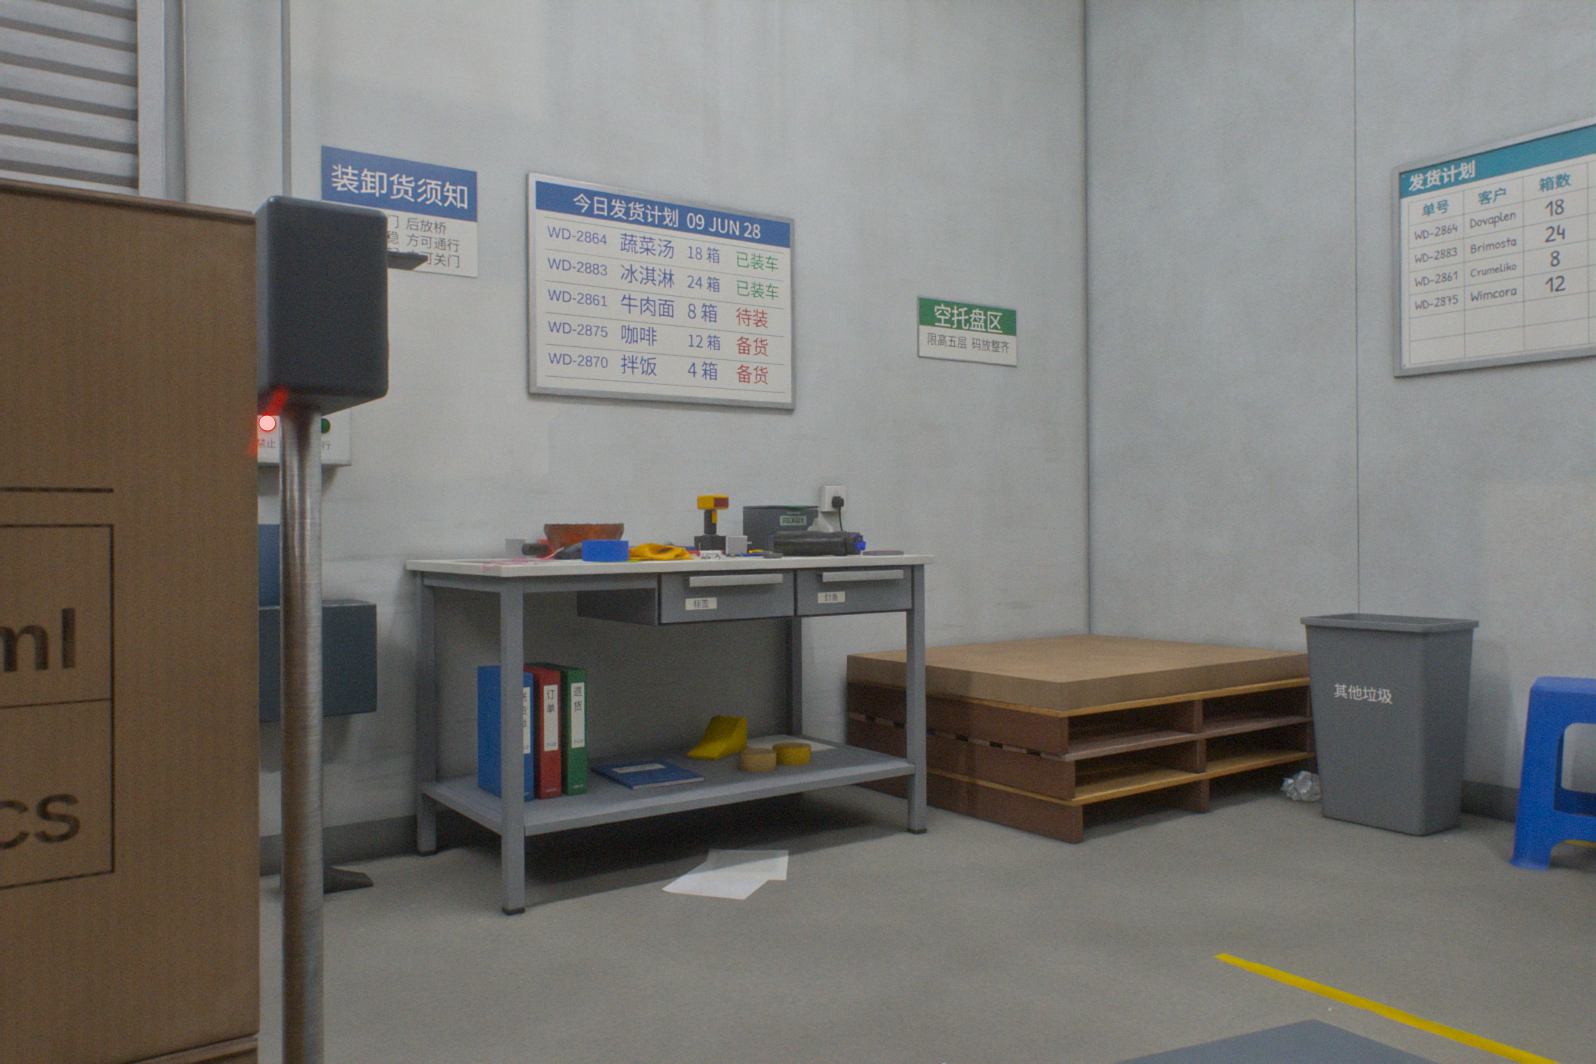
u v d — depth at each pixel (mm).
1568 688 3097
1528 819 3118
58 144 2840
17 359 629
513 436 3509
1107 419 4830
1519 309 3559
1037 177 4757
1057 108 4825
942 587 4457
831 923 2702
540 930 2670
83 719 644
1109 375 4821
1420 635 3382
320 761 1352
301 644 1335
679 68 3835
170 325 670
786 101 4071
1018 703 3489
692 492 3851
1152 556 4652
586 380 3625
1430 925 2666
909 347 4374
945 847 3336
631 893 2935
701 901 2868
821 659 4138
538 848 3356
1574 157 3439
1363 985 2322
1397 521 3867
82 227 646
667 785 3217
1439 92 3755
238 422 689
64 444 641
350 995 2306
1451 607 3730
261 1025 2171
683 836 3475
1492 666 3632
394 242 3315
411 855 3295
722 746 3619
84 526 645
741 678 3952
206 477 679
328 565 3212
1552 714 3107
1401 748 3441
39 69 2820
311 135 3196
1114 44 4796
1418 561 3812
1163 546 4610
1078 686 3404
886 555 3479
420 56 3363
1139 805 3822
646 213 3745
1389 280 3886
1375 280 3924
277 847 3132
